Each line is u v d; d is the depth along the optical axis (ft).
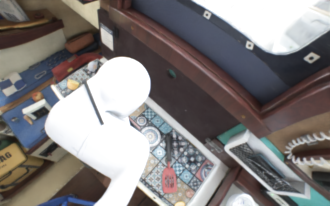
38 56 3.280
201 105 1.628
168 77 1.698
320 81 0.741
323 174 1.007
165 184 1.804
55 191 3.406
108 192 0.512
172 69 1.568
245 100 1.258
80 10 2.109
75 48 3.628
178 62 1.413
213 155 2.139
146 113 2.209
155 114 2.236
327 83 0.710
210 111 1.590
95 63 2.254
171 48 1.352
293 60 0.861
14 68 2.992
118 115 0.758
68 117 0.482
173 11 1.271
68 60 3.254
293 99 0.909
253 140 1.432
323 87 0.714
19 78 2.963
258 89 1.214
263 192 1.681
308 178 1.139
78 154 0.509
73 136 0.484
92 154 0.504
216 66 1.350
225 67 1.317
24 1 2.864
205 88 1.398
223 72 1.336
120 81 0.582
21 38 2.511
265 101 1.231
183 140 2.147
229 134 1.656
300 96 0.850
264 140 1.335
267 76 1.081
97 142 0.507
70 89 2.085
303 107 0.846
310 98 0.783
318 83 0.753
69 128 0.479
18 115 2.668
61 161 3.816
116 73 0.582
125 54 1.980
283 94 1.019
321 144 0.955
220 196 1.668
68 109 0.489
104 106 0.576
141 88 0.613
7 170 2.619
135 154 0.553
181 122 2.152
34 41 2.960
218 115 1.543
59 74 3.115
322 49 0.728
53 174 3.586
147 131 2.086
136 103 0.609
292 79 0.941
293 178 1.324
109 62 0.590
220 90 1.289
